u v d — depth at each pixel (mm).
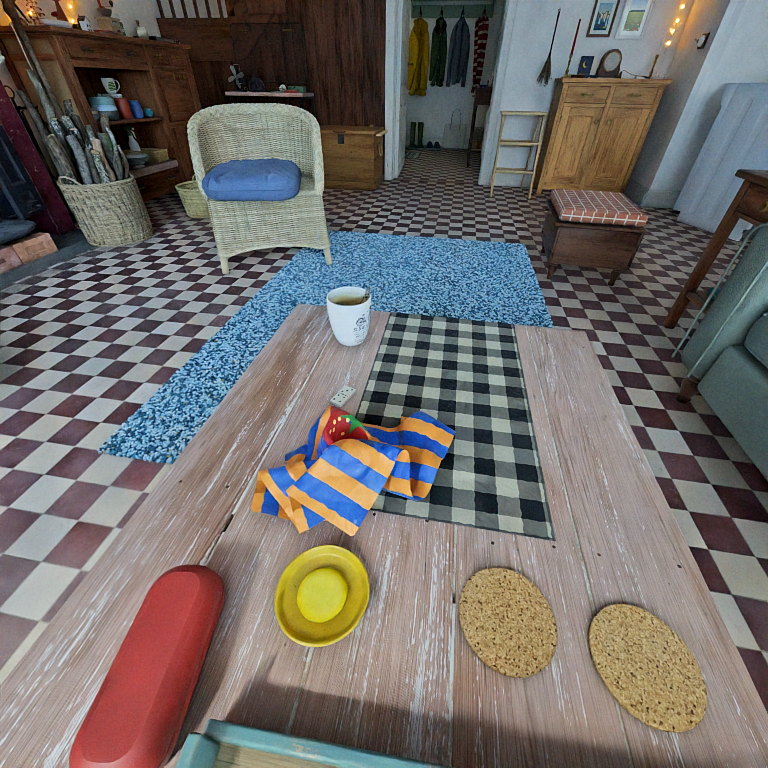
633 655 355
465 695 334
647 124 3127
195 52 3659
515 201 3397
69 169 2090
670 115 3038
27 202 2200
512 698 333
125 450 1048
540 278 2040
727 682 344
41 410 1176
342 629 363
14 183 2122
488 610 383
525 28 3153
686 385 1202
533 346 785
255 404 633
